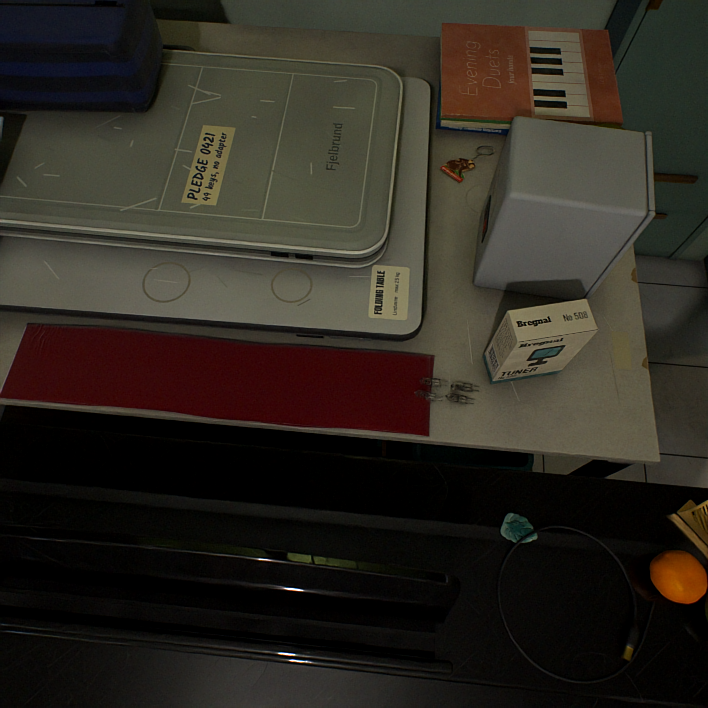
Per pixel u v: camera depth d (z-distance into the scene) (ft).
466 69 3.161
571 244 2.312
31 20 2.497
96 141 2.750
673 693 2.091
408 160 2.889
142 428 3.732
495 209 2.346
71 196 2.615
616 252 2.309
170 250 2.647
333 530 2.329
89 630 2.135
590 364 2.579
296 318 2.524
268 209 2.582
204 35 3.471
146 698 2.468
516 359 2.282
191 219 2.560
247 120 2.802
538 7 3.935
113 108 2.778
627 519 2.343
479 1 3.936
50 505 2.374
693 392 5.812
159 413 2.491
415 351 2.608
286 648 2.109
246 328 2.552
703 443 5.595
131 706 2.461
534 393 2.523
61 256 2.661
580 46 3.233
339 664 2.133
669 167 5.176
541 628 2.180
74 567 1.961
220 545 1.767
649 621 2.178
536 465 5.513
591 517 2.347
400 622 2.089
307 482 2.409
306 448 4.153
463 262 2.802
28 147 2.736
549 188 2.123
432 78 3.316
